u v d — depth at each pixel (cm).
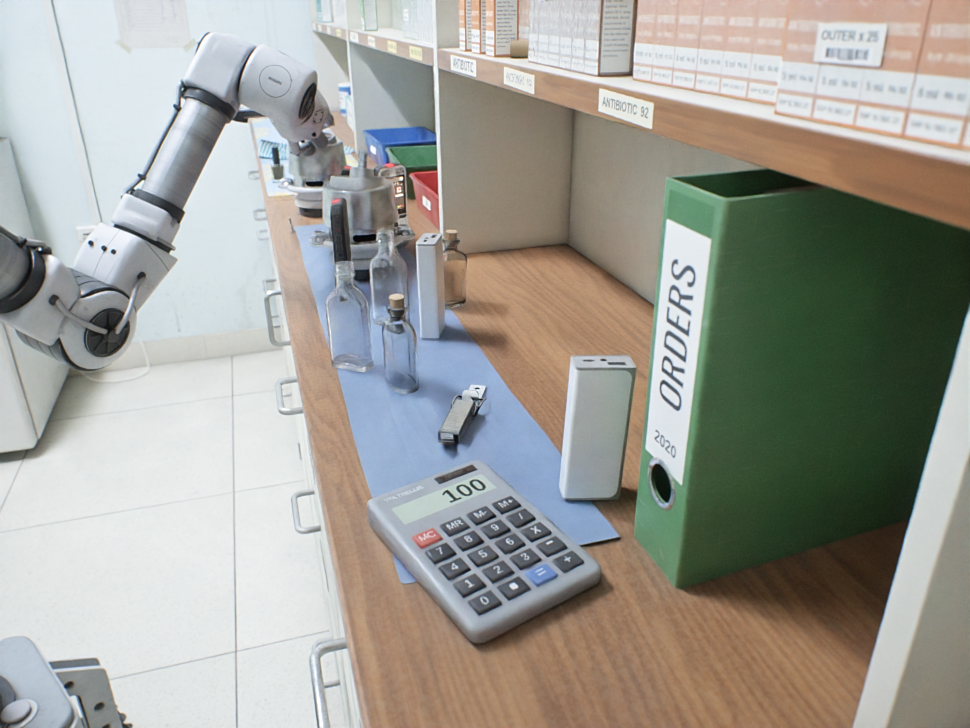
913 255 44.5
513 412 69.4
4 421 219.7
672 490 47.1
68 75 241.2
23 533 195.7
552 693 41.5
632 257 98.4
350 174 101.5
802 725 39.5
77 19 236.0
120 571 182.3
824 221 41.0
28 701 99.6
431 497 54.5
